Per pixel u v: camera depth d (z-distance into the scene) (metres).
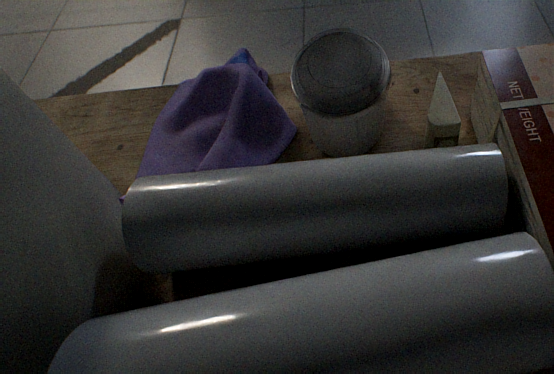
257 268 0.418
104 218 0.368
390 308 0.277
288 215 0.354
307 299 0.282
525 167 0.369
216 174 0.367
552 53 0.458
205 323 0.272
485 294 0.284
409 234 0.379
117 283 0.368
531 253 0.303
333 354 0.265
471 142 0.514
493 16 1.025
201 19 1.003
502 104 0.412
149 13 1.014
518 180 0.386
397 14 1.025
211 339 0.264
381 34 0.979
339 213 0.358
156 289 0.404
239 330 0.268
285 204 0.353
